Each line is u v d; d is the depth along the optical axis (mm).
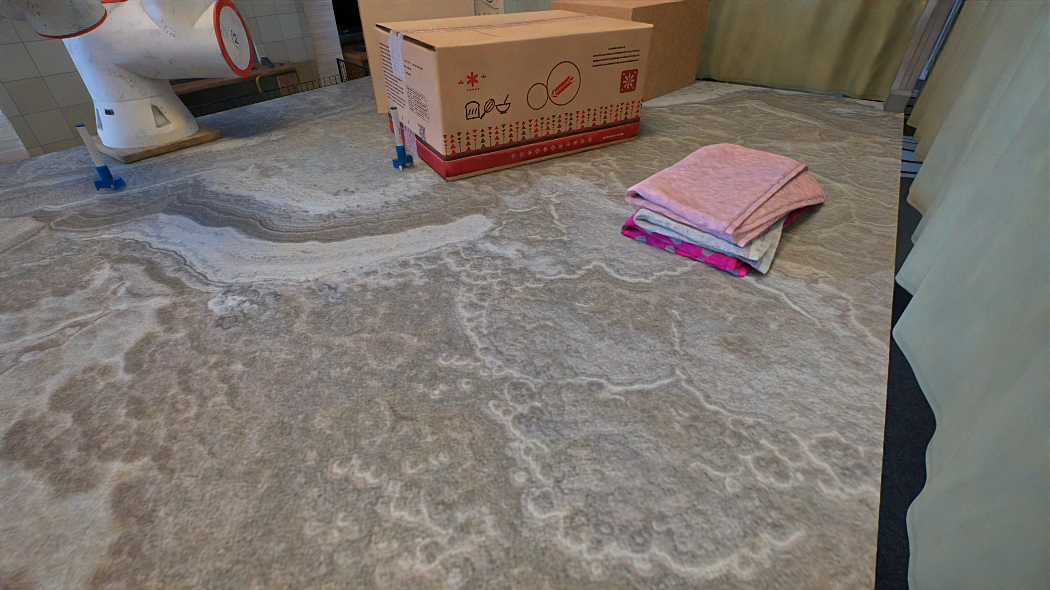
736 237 493
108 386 383
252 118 987
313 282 500
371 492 307
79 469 322
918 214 1360
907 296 1735
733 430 344
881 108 1015
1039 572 188
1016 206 312
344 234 584
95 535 285
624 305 464
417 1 903
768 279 499
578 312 456
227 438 341
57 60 1556
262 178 728
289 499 303
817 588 259
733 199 552
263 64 2005
